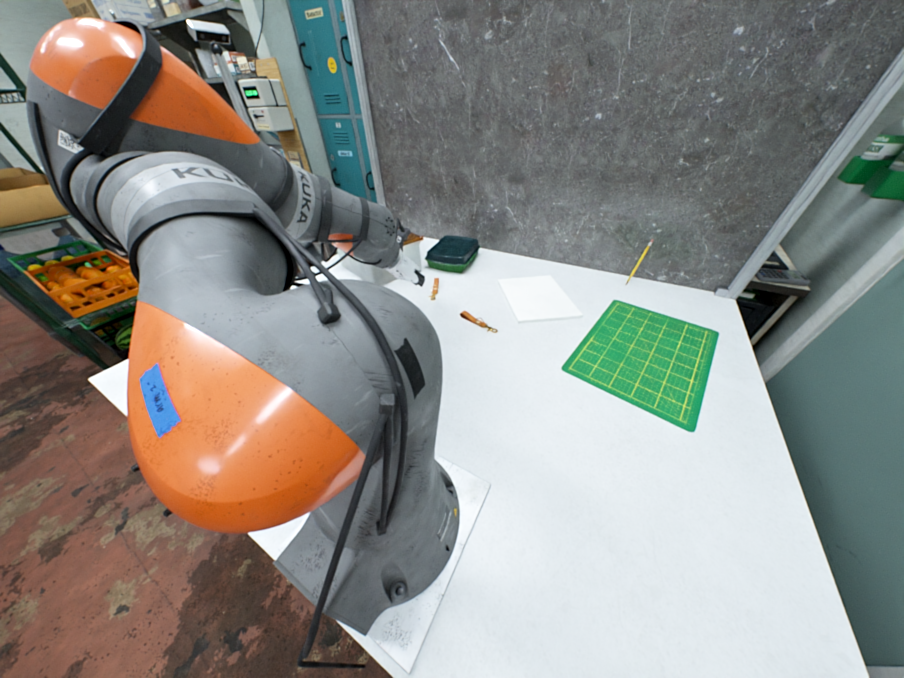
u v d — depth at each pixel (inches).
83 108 11.44
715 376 28.61
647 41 30.60
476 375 29.67
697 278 40.37
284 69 59.83
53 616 37.76
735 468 21.69
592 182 40.00
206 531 44.46
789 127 29.30
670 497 20.27
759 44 27.46
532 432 24.46
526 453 23.04
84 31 11.06
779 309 41.29
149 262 8.71
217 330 7.23
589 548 18.15
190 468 6.29
